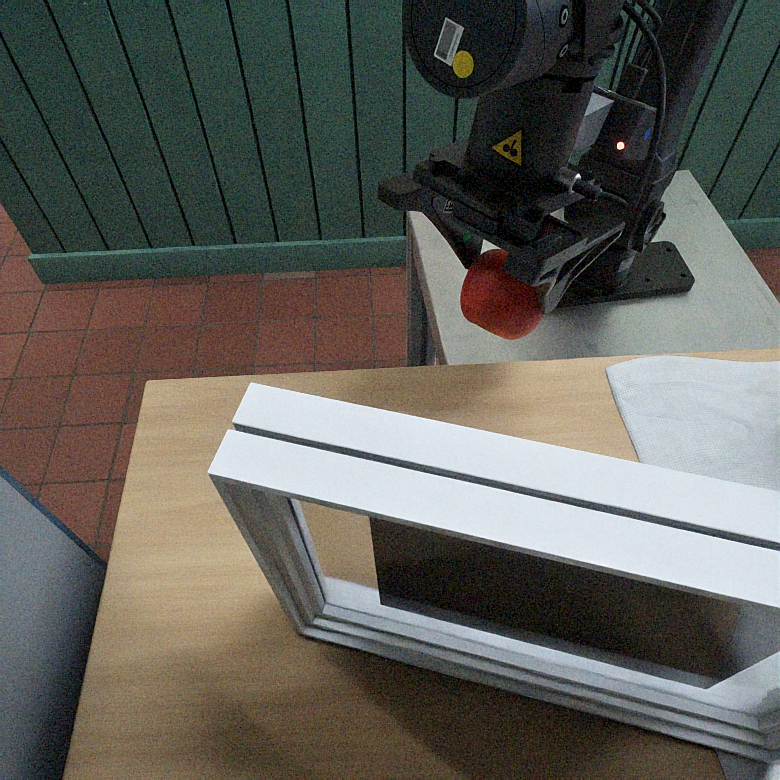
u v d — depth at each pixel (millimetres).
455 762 359
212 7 1281
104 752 365
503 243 331
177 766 360
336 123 1500
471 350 644
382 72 1406
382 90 1440
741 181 1696
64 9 1271
